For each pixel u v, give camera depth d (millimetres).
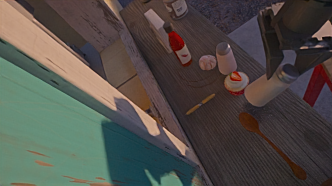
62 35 2197
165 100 656
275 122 482
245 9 1943
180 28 818
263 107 512
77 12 827
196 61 691
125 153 194
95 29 911
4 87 110
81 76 185
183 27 812
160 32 684
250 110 523
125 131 227
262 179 437
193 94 629
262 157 458
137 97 732
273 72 337
